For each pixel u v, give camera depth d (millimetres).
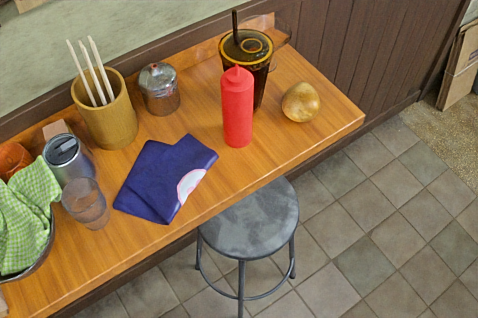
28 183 609
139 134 773
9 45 582
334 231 1660
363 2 1102
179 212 686
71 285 612
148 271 1560
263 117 797
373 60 1419
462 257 1594
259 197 1064
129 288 1521
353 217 1696
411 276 1555
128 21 702
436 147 1897
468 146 1905
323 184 1782
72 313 1432
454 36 1680
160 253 1510
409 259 1596
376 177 1802
